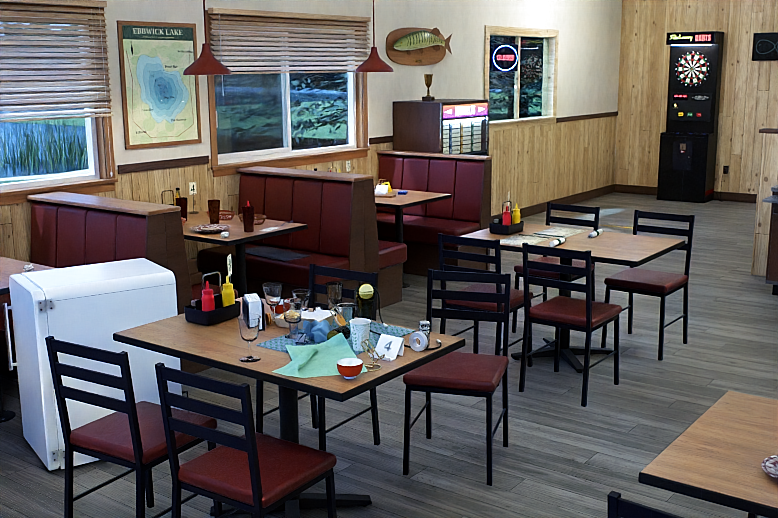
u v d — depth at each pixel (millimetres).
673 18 12208
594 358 5688
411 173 8320
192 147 6749
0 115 5471
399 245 6998
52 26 5680
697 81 11932
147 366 4285
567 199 11893
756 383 5217
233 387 2784
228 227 5962
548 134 11293
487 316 4262
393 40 8515
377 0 8292
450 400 4994
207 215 6599
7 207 5623
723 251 8902
